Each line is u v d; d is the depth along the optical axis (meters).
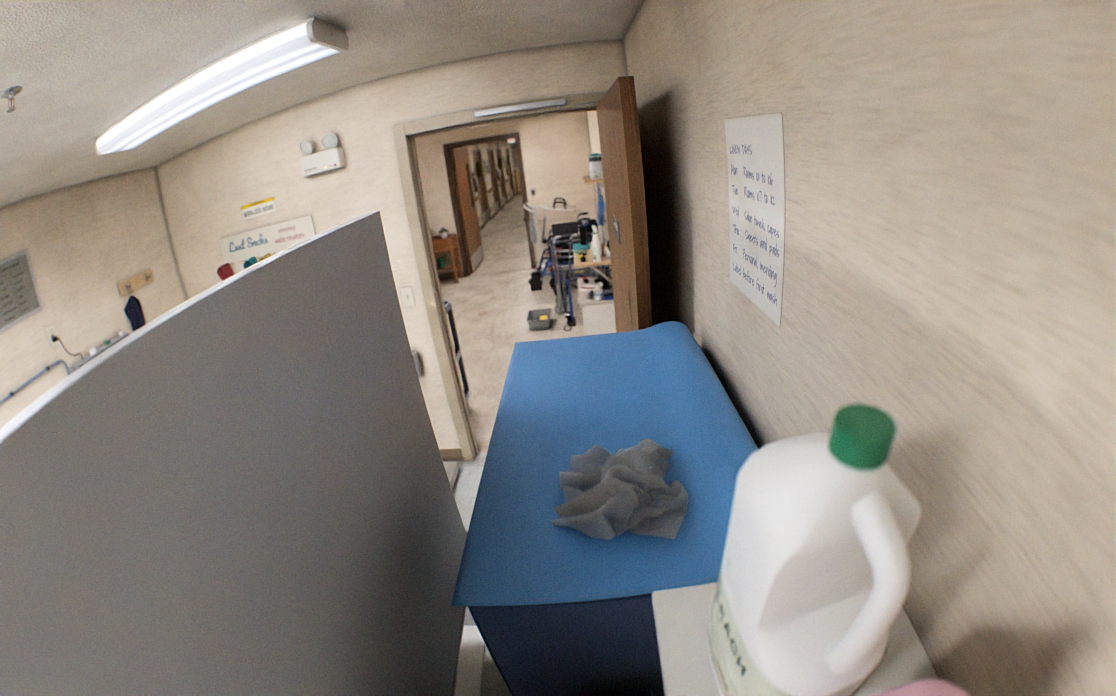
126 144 1.178
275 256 0.577
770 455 0.291
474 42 1.713
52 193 1.322
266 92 1.613
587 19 1.560
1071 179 0.143
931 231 0.318
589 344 1.252
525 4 1.297
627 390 1.002
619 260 1.840
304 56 1.121
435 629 0.890
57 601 0.133
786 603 0.236
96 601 0.172
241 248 2.393
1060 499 0.157
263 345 0.500
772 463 0.280
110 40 0.533
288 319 0.566
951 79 0.241
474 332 5.040
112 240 1.845
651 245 2.070
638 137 1.184
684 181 1.286
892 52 0.308
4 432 0.135
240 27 0.851
